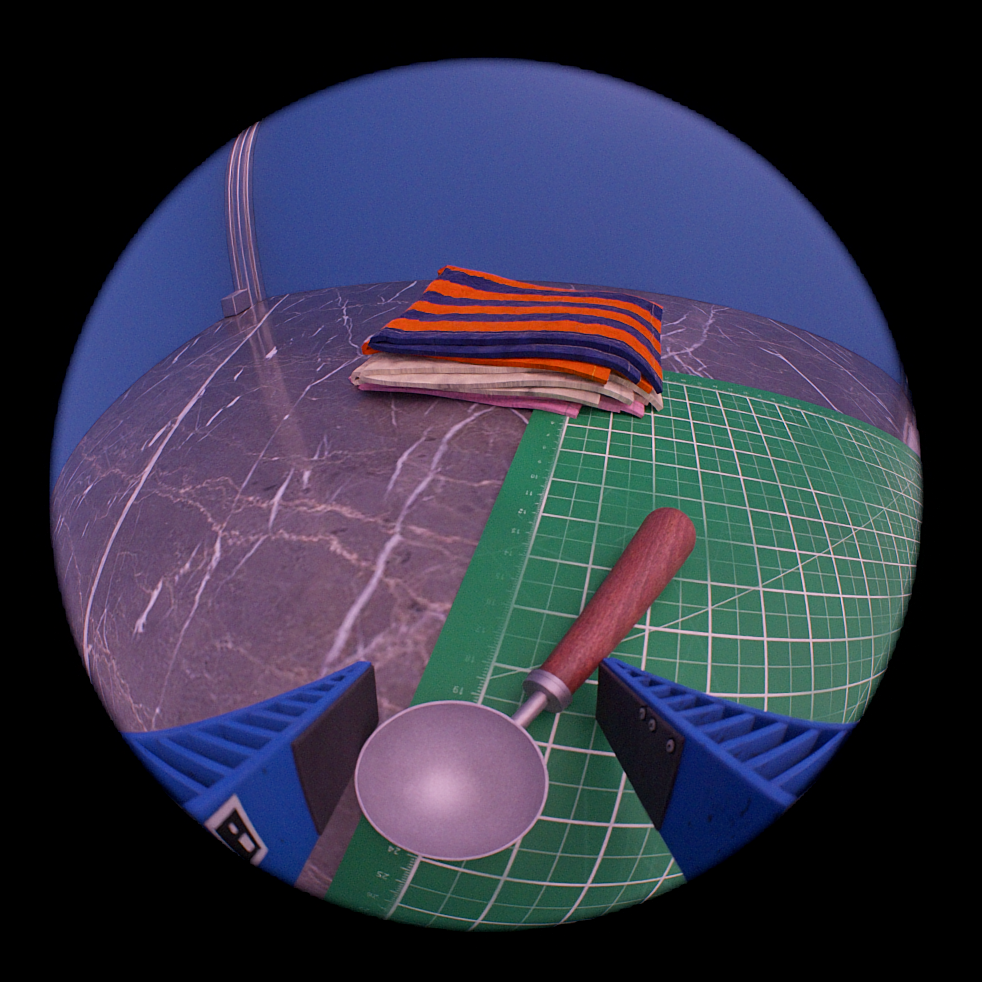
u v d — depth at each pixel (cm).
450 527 20.1
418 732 11.3
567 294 33.2
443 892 7.9
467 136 41.0
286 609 16.8
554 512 20.0
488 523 19.7
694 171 35.7
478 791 10.8
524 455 23.3
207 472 25.0
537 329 26.2
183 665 14.3
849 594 14.2
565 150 39.7
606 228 45.8
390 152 44.4
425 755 11.3
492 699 13.4
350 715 9.6
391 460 24.3
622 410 25.6
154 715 11.9
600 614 13.1
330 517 21.0
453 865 8.8
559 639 15.0
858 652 11.6
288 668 14.7
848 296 35.5
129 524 21.5
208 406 32.9
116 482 25.5
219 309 58.9
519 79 31.6
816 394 29.3
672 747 6.4
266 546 19.7
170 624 15.9
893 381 36.7
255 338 46.2
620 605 13.3
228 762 5.1
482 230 50.4
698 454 22.7
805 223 31.9
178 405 34.4
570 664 11.9
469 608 16.3
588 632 12.7
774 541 17.4
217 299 57.7
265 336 46.0
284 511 21.6
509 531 19.3
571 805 10.3
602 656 12.5
